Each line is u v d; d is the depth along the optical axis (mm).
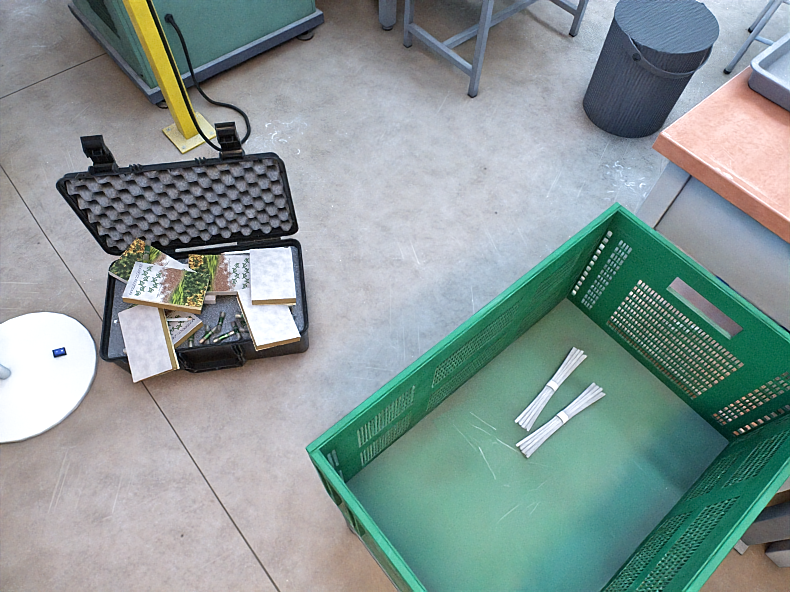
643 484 920
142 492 1295
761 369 812
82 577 1204
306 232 1679
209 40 1853
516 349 1039
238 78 2019
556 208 1745
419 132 1900
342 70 2052
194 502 1286
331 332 1512
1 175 1766
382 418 772
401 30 2178
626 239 877
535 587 841
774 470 673
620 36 1673
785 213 755
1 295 1549
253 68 2048
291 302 1359
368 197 1752
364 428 743
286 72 2040
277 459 1339
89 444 1348
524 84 2034
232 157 1241
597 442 954
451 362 820
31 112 1910
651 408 986
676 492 915
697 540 690
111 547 1235
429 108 1960
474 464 931
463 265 1631
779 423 816
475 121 1932
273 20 1964
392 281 1598
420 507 895
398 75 2045
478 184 1789
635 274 906
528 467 930
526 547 868
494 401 987
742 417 900
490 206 1744
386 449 940
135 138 1859
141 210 1332
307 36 2133
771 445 762
